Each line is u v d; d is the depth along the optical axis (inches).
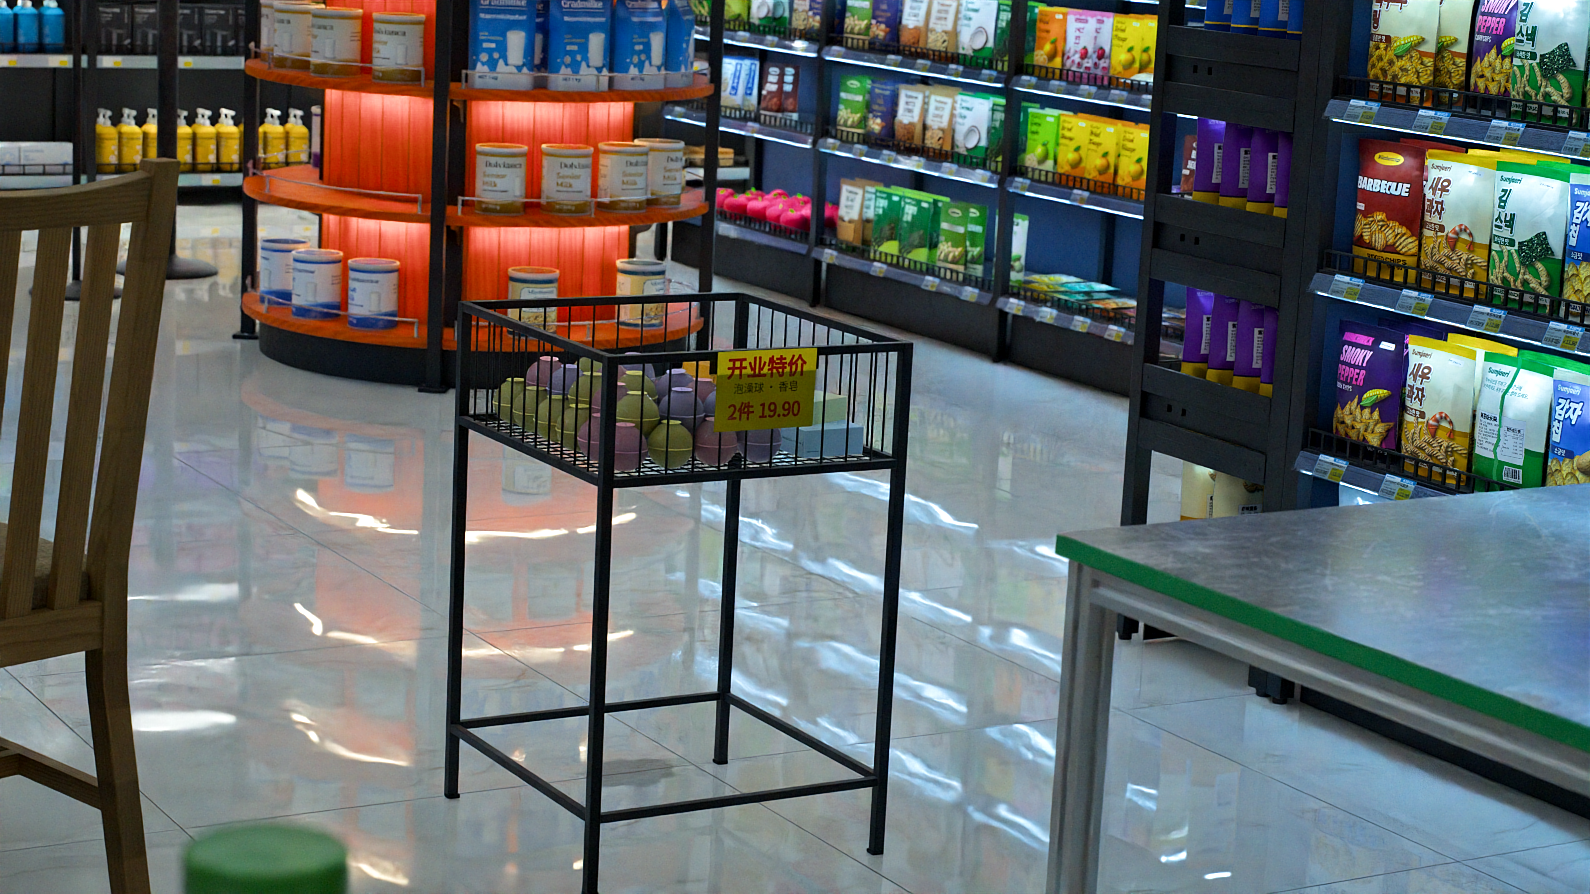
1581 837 171.74
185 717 181.00
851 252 348.96
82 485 136.35
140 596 208.64
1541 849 169.22
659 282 302.55
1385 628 103.00
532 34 287.58
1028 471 267.28
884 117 343.77
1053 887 117.45
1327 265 190.39
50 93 423.56
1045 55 315.18
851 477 260.79
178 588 211.34
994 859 162.76
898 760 179.72
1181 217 201.63
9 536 134.61
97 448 256.79
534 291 292.24
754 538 235.78
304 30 295.98
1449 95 179.23
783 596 217.89
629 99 291.98
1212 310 202.71
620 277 302.49
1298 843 168.09
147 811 163.50
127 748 141.05
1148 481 208.46
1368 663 100.51
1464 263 180.96
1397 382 187.26
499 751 162.79
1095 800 116.46
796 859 161.11
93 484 242.87
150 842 158.57
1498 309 176.14
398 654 197.28
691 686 193.29
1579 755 93.09
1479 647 101.08
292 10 295.42
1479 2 195.00
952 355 327.83
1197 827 169.99
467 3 291.38
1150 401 206.43
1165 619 110.35
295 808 165.26
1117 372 307.95
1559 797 176.57
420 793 168.95
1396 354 187.02
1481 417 180.23
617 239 306.82
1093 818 116.59
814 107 382.25
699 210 305.61
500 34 286.61
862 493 254.48
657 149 301.43
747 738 182.60
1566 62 173.03
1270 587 108.09
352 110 299.18
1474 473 181.37
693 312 315.29
